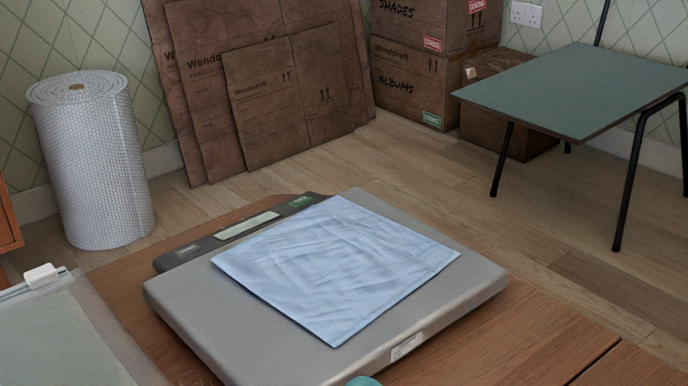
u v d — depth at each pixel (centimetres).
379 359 65.9
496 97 199.7
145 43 239.5
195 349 68.8
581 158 264.3
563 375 67.8
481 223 227.5
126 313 78.1
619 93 199.4
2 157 222.7
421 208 236.7
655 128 249.5
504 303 77.5
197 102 245.5
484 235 221.5
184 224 232.5
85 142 201.9
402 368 69.3
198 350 68.2
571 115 187.5
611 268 204.8
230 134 256.1
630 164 201.2
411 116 297.5
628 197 204.5
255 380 62.9
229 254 78.5
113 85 209.9
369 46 308.8
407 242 80.7
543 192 243.3
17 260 217.4
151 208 229.6
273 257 78.6
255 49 254.2
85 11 222.2
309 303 71.3
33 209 234.4
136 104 246.0
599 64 219.9
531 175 254.1
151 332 75.2
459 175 255.7
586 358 69.7
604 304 190.8
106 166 208.2
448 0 257.2
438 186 249.2
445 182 251.6
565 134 177.6
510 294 78.8
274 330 68.6
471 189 246.8
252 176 259.8
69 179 207.7
